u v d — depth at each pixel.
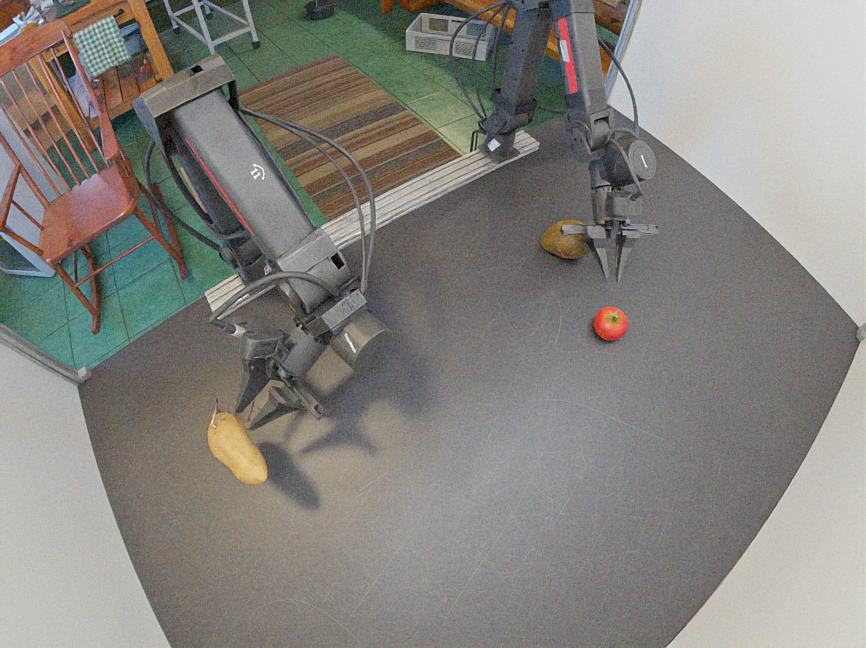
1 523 0.304
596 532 0.531
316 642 0.460
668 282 0.738
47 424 0.487
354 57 2.644
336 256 0.430
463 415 0.620
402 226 0.796
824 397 0.614
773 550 0.439
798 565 0.368
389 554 0.522
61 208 1.393
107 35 1.755
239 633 0.459
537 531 0.535
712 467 0.567
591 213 0.819
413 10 3.063
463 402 0.629
